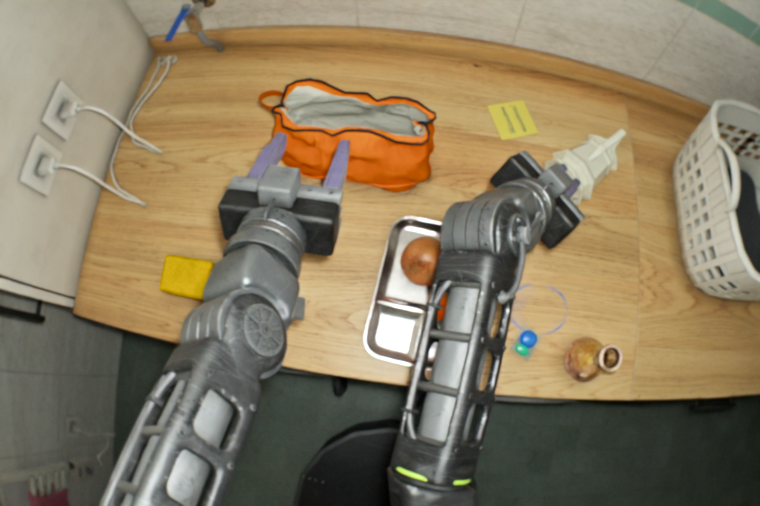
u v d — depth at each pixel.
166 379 0.268
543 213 0.409
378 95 0.772
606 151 0.647
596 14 0.593
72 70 0.576
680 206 0.653
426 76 0.780
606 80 0.743
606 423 1.450
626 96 0.764
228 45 0.816
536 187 0.445
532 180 0.457
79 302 0.703
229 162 0.753
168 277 0.671
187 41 0.797
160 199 0.743
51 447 1.060
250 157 0.753
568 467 1.419
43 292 0.607
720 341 0.640
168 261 0.678
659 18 0.540
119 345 1.566
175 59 0.819
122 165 0.766
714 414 1.412
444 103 0.764
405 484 0.319
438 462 0.320
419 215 0.716
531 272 0.688
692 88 0.682
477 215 0.374
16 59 0.421
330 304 0.688
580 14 0.607
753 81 0.563
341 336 0.676
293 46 0.810
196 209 0.734
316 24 0.763
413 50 0.792
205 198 0.738
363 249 0.707
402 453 0.344
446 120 0.756
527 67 0.775
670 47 0.598
